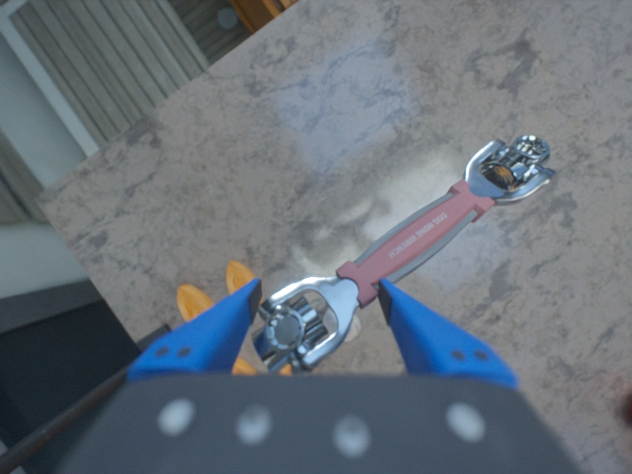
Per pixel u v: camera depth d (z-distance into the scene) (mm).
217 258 397
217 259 397
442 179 376
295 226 389
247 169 387
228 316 103
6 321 407
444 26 363
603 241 372
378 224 384
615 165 365
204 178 390
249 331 402
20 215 542
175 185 392
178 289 383
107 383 298
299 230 389
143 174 393
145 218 397
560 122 365
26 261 522
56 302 487
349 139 378
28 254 534
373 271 149
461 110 369
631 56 356
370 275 148
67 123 792
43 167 697
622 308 377
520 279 380
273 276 395
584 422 389
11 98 742
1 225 521
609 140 364
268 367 128
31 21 778
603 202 369
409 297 120
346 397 57
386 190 380
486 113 368
